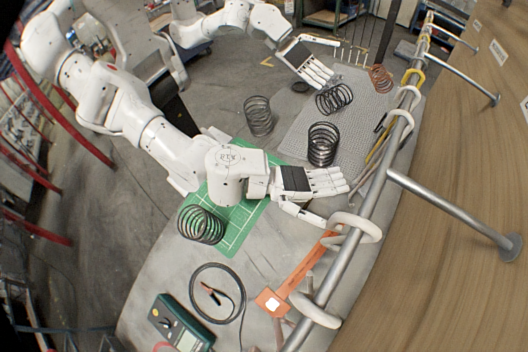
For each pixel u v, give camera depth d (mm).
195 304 345
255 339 329
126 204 1270
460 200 209
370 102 670
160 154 275
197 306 344
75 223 1033
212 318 337
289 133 581
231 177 292
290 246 439
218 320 336
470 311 99
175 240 414
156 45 350
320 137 530
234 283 387
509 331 52
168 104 532
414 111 677
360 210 102
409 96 148
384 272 336
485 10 233
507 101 153
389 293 264
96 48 3680
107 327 545
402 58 2532
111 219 1175
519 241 85
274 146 560
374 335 215
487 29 226
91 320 613
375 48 2627
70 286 665
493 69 198
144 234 1182
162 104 499
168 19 1668
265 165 338
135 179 1393
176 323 282
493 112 185
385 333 195
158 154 275
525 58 112
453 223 202
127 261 1043
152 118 262
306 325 73
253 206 472
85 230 1043
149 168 1460
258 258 420
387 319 217
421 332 138
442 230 220
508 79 153
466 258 145
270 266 414
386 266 345
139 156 1512
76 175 1303
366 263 428
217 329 327
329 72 511
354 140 583
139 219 1231
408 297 207
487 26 226
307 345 332
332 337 344
